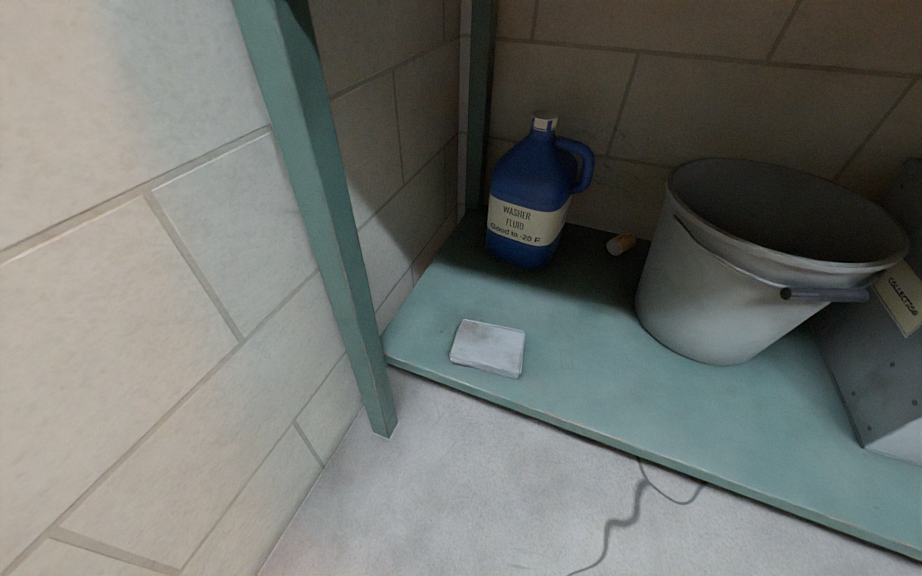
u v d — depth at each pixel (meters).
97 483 0.317
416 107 0.668
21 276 0.237
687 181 0.610
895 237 0.455
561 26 0.689
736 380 0.582
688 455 0.496
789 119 0.651
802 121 0.646
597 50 0.692
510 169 0.657
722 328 0.532
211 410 0.412
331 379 0.643
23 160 0.224
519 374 0.586
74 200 0.252
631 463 0.721
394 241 0.730
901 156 0.626
